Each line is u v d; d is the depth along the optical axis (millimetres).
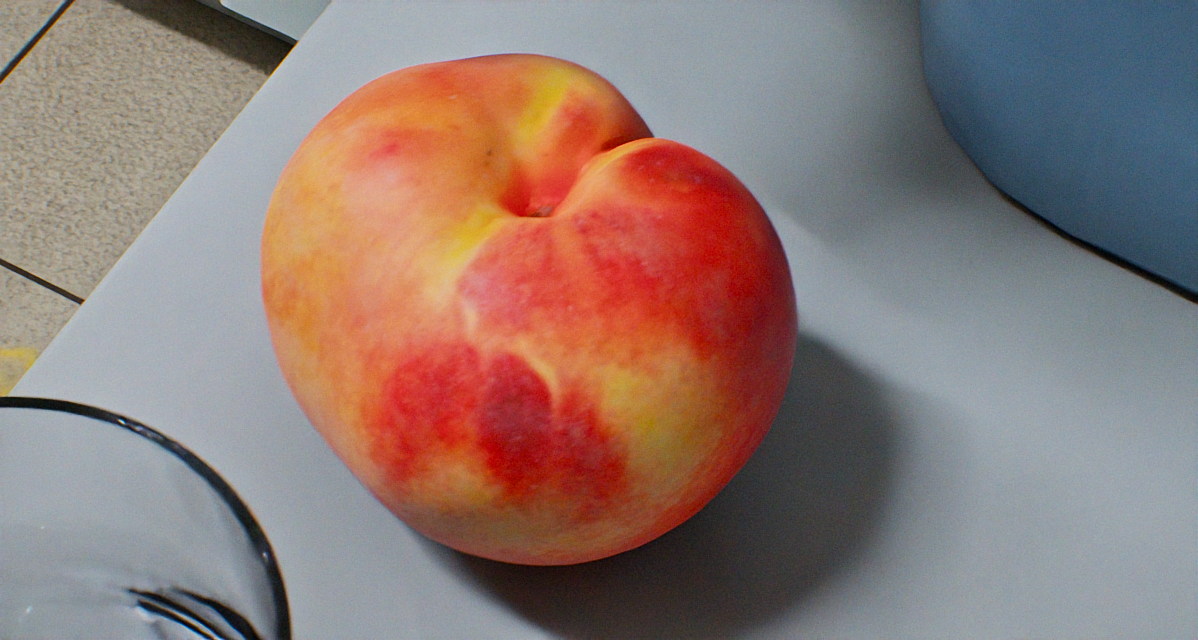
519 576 543
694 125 606
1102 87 542
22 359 1653
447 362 486
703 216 497
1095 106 548
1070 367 574
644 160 499
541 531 502
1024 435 565
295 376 518
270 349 571
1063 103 552
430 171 499
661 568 545
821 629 539
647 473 496
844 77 615
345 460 522
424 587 541
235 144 600
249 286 579
